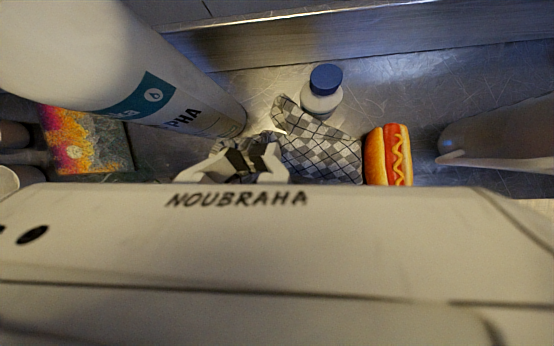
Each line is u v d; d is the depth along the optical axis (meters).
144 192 0.064
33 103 0.266
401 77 0.232
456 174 0.249
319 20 0.164
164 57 0.102
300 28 0.172
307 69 0.237
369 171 0.227
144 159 0.275
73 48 0.071
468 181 0.250
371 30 0.181
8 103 0.272
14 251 0.050
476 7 0.160
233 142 0.089
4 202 0.067
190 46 0.189
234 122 0.216
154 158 0.273
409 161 0.208
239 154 0.092
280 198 0.055
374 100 0.239
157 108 0.116
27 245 0.052
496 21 0.179
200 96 0.141
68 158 0.278
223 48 0.195
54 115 0.267
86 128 0.268
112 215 0.057
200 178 0.077
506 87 0.226
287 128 0.219
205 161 0.089
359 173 0.236
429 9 0.159
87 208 0.061
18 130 0.265
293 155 0.237
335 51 0.214
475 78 0.227
